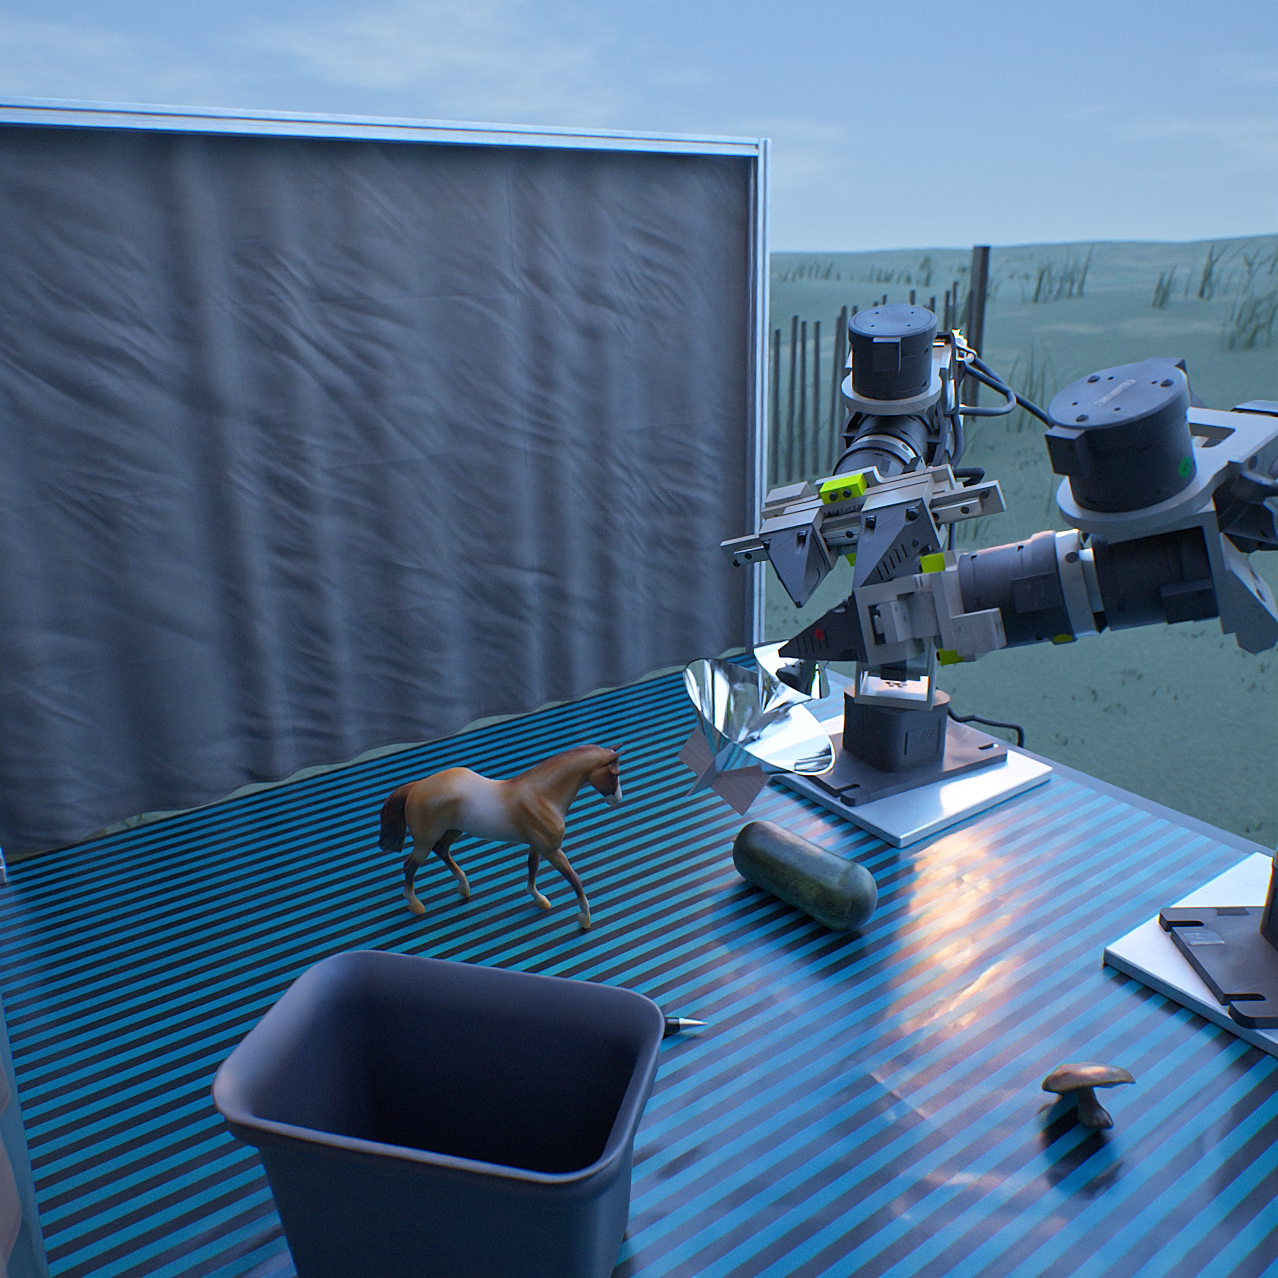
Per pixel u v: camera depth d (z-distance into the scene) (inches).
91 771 39.99
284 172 38.20
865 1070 27.58
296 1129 19.14
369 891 36.15
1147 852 37.24
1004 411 33.75
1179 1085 26.81
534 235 44.50
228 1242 23.16
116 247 35.83
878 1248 22.61
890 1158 24.86
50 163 34.14
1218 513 22.32
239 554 40.82
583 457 48.91
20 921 34.98
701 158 48.11
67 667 38.57
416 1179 18.81
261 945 33.39
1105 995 30.13
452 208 42.18
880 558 25.96
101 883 37.06
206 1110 26.84
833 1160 24.85
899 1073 27.45
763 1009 29.93
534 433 47.12
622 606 51.87
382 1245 20.64
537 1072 22.90
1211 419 21.04
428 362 43.36
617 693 52.31
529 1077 22.99
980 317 271.92
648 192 47.24
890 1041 28.58
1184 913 32.22
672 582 54.03
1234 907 32.45
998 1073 27.36
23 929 34.55
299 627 43.32
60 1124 26.52
